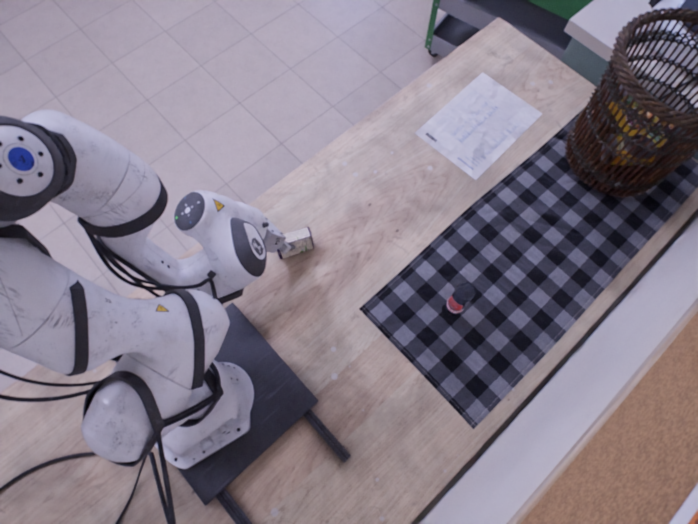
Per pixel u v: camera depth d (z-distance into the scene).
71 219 2.094
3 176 0.428
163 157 2.217
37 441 0.970
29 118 0.537
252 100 2.344
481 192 1.196
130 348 0.578
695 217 1.211
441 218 1.168
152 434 0.621
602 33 1.321
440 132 1.263
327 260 1.124
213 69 2.416
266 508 0.929
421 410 1.000
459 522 0.737
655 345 0.673
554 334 1.061
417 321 1.070
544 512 0.490
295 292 1.094
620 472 0.430
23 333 0.492
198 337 0.645
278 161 2.213
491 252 1.134
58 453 0.962
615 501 0.397
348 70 2.419
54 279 0.511
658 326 0.733
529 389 1.017
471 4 2.047
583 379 0.834
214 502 0.932
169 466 0.955
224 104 2.334
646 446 0.430
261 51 2.463
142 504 0.929
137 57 2.443
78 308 0.522
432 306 1.083
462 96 1.308
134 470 0.952
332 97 2.354
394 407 1.001
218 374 0.773
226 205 0.808
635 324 0.850
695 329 0.563
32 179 0.449
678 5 1.257
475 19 2.083
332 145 1.245
